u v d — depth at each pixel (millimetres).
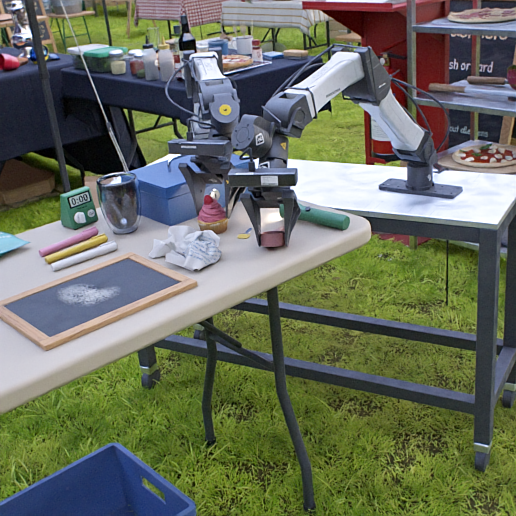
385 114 1709
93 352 1215
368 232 1597
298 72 1579
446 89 2997
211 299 1353
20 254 1607
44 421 2319
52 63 4028
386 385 2004
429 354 2509
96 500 1888
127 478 1884
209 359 1985
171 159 1744
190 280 1393
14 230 3856
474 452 2050
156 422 2263
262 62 3387
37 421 2315
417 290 2927
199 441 2141
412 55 2917
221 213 1616
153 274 1438
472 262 3092
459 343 2196
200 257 1451
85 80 3645
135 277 1432
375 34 3364
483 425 1910
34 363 1188
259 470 2055
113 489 1915
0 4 9097
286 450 2117
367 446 2096
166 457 2116
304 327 2747
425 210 1790
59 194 4405
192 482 2033
